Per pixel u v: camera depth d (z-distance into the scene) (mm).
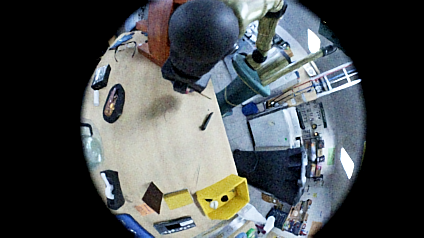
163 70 105
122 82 149
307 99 915
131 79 180
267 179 613
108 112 93
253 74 451
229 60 1829
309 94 860
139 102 206
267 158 826
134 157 161
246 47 1276
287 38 1800
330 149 1447
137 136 186
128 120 170
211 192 247
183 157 274
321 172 1659
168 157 241
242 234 217
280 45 2084
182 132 296
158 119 248
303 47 1430
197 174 285
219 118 413
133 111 187
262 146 1587
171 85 300
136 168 154
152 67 246
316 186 1683
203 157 320
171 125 275
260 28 148
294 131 1384
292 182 407
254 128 1693
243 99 755
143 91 219
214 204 257
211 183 305
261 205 1596
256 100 1724
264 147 1559
